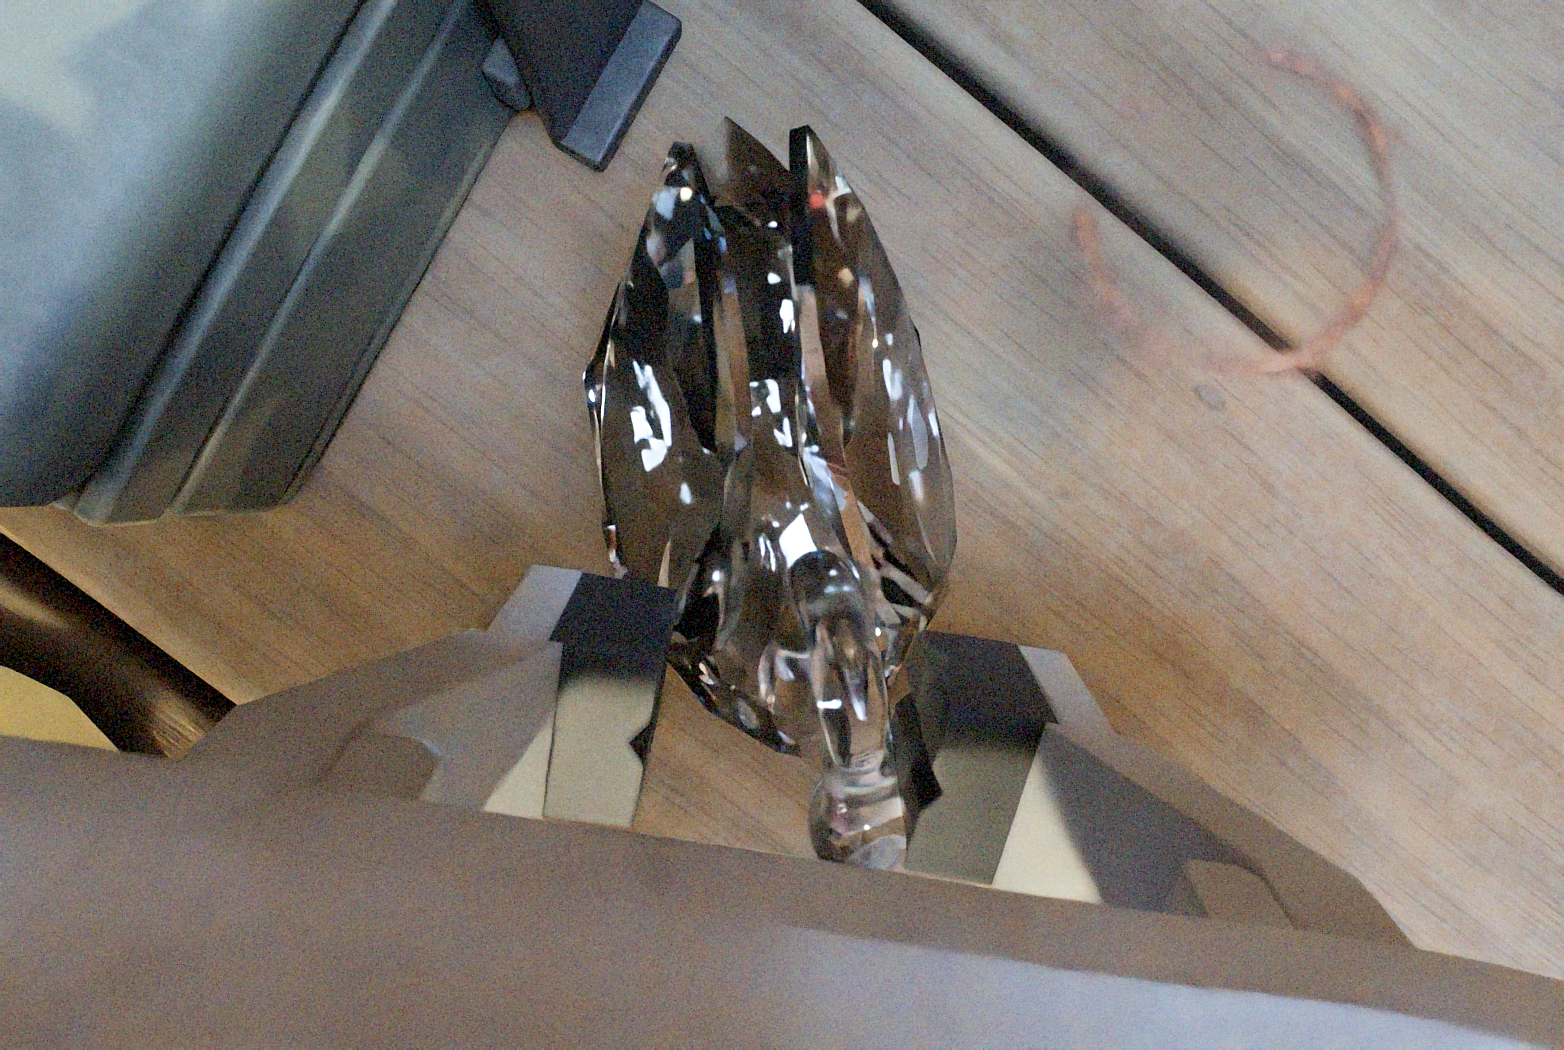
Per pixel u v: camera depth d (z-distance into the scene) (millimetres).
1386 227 129
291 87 72
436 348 120
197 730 121
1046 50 124
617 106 115
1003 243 125
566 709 77
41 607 119
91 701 119
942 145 123
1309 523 129
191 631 119
